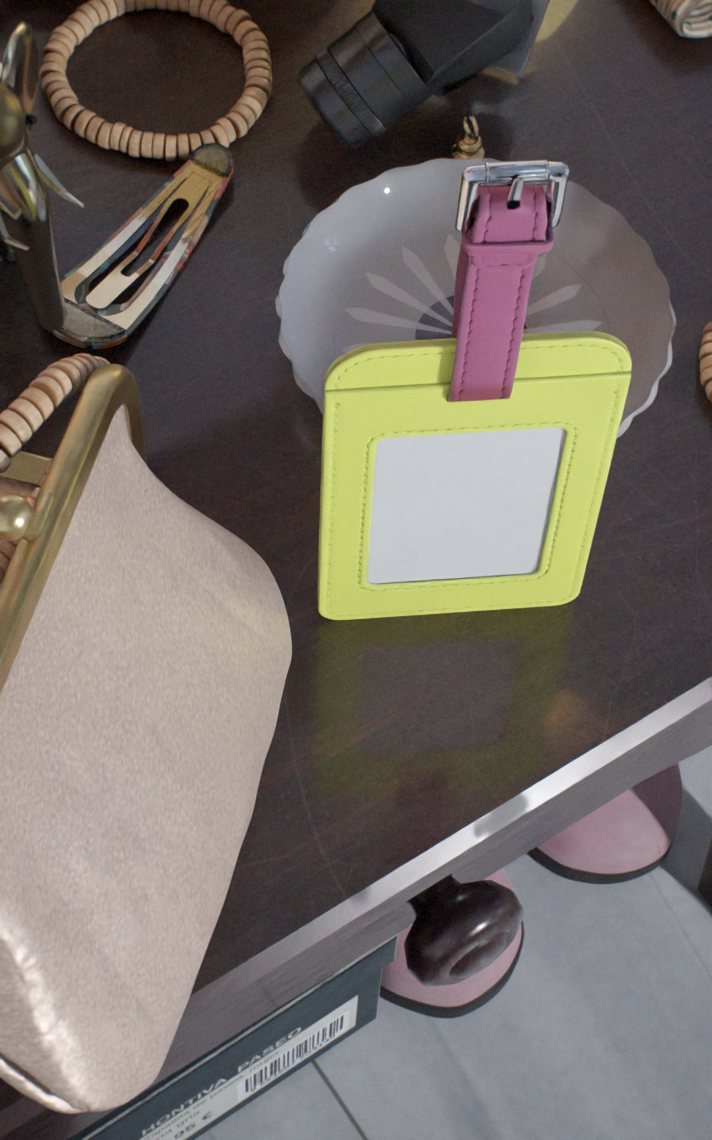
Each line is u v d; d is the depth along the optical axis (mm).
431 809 553
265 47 677
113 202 653
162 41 687
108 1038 482
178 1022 506
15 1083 481
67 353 624
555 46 691
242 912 537
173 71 681
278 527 595
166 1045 501
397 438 511
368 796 554
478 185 436
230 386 619
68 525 478
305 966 665
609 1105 1095
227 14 683
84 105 673
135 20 692
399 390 493
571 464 526
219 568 539
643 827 1125
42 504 467
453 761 560
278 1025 1005
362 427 504
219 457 607
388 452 516
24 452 548
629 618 584
